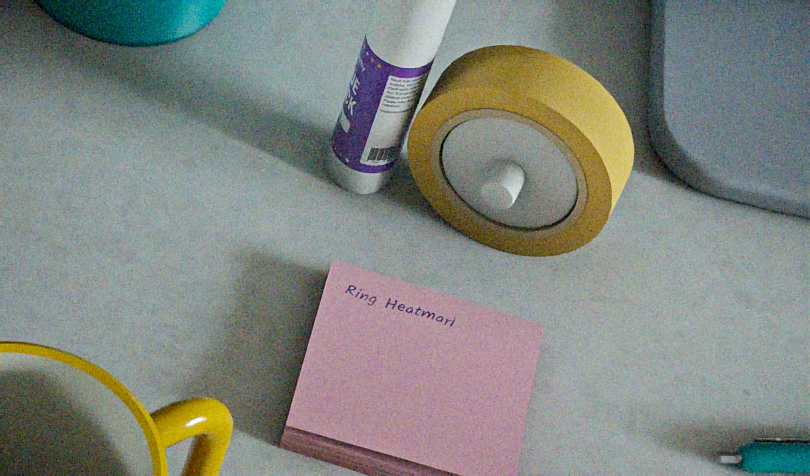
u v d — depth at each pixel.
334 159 0.849
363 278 0.818
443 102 0.815
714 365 0.844
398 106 0.820
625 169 0.824
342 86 0.887
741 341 0.854
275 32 0.896
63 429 0.674
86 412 0.665
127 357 0.784
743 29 0.940
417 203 0.859
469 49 0.916
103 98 0.854
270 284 0.818
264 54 0.888
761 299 0.869
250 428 0.778
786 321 0.865
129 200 0.827
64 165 0.830
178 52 0.878
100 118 0.848
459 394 0.794
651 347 0.842
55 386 0.662
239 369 0.792
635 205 0.884
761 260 0.882
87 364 0.654
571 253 0.861
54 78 0.855
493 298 0.839
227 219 0.832
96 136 0.842
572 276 0.854
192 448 0.693
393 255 0.840
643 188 0.891
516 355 0.812
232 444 0.772
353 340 0.799
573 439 0.807
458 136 0.824
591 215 0.824
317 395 0.779
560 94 0.803
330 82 0.887
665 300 0.858
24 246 0.803
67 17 0.869
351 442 0.768
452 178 0.838
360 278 0.817
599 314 0.846
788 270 0.882
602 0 0.952
